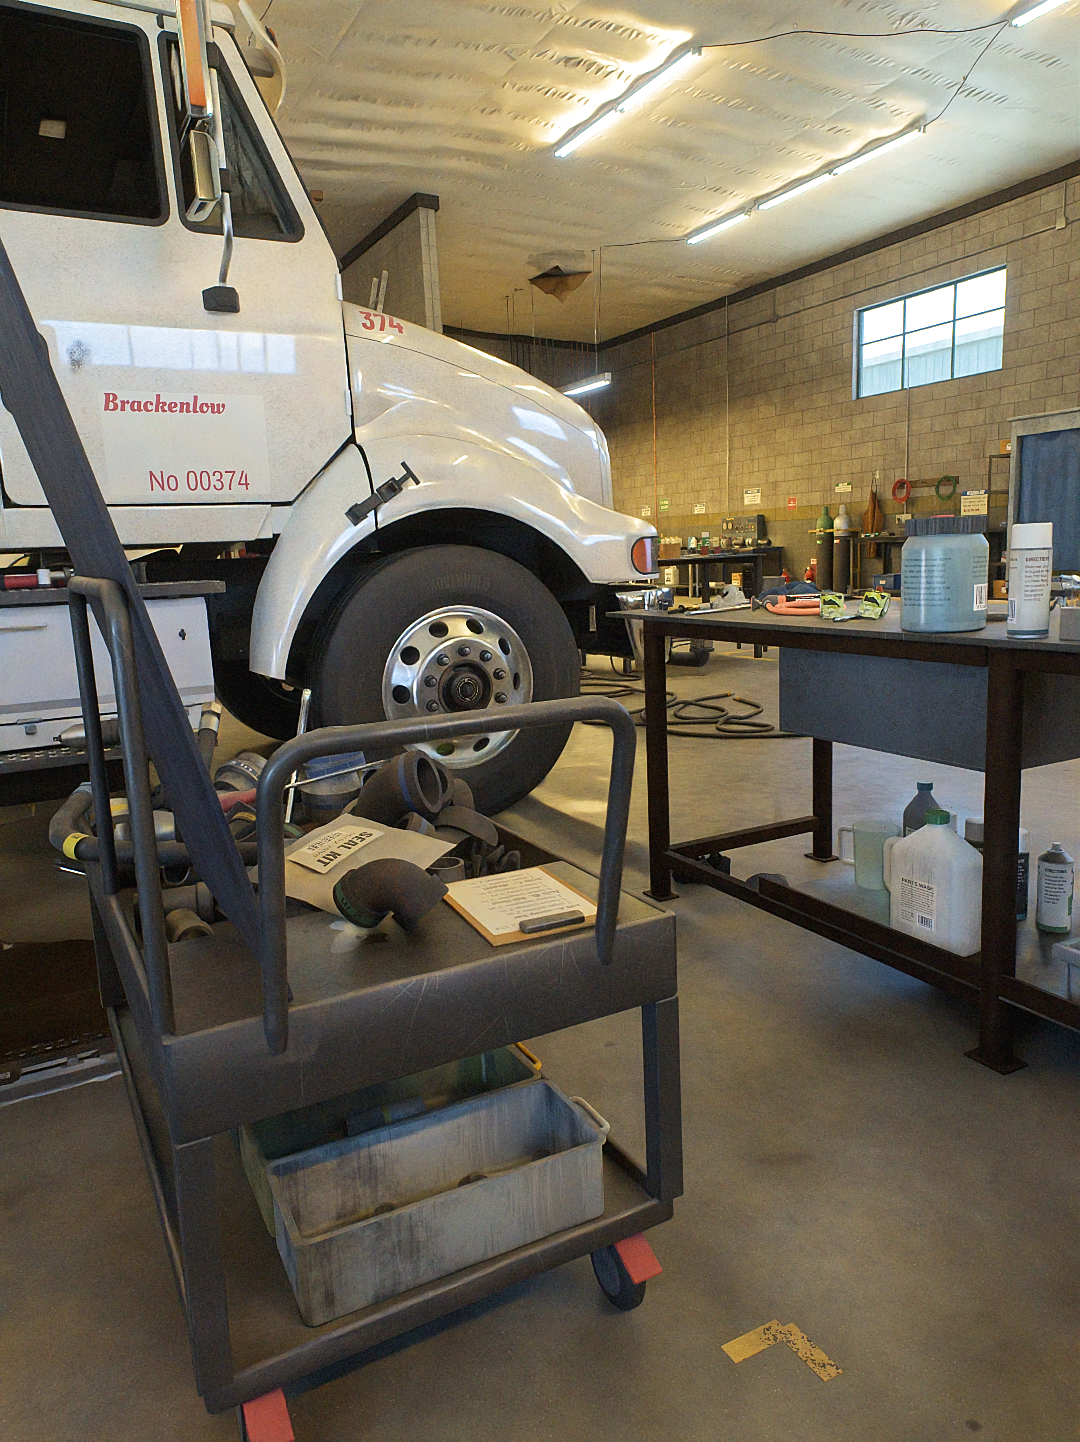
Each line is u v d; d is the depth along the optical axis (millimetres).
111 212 4804
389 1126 1393
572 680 3938
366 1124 1522
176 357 3244
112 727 3128
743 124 10269
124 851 1587
